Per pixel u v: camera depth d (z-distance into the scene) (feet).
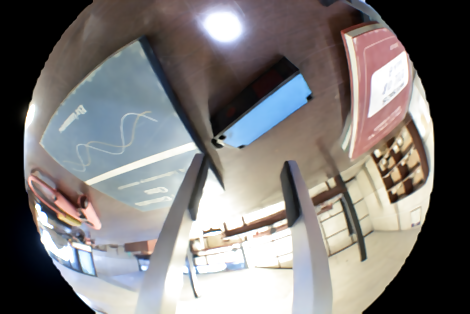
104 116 0.266
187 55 0.264
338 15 0.186
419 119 0.441
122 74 0.212
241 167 0.701
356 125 0.493
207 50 0.265
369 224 15.071
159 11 0.167
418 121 0.478
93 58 0.182
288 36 0.259
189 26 0.213
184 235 0.174
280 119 0.386
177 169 0.509
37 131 0.178
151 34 0.203
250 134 0.411
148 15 0.166
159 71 0.252
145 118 0.311
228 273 21.791
